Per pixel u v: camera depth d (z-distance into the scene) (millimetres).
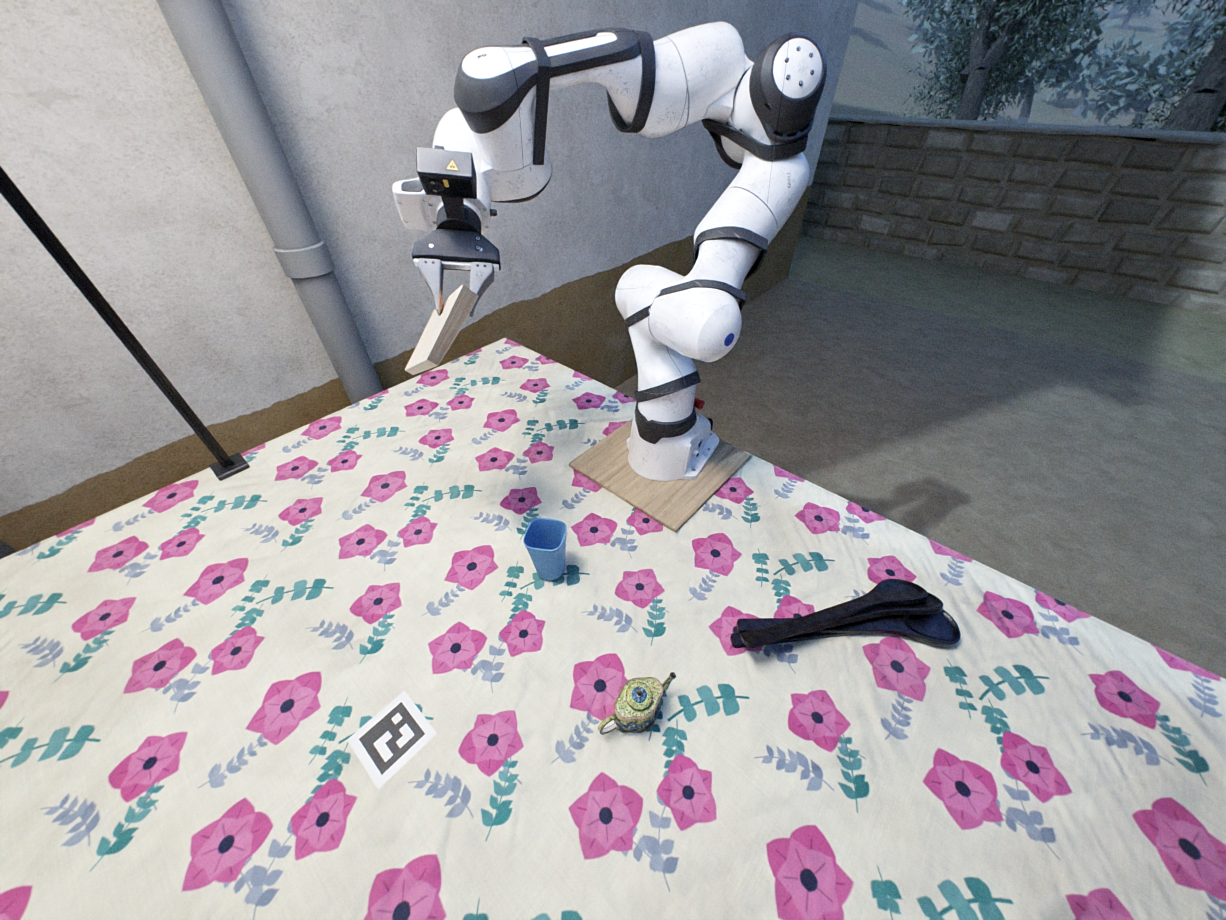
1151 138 3383
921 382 2836
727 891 477
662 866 492
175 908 471
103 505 1203
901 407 2638
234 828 519
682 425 852
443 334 545
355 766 564
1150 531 1936
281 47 1077
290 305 1321
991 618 705
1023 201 3985
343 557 803
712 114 690
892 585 737
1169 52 20239
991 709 607
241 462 979
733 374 2928
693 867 491
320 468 980
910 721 597
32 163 888
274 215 1098
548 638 687
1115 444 2367
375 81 1241
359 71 1206
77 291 1004
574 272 2127
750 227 681
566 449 1020
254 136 1002
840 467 2255
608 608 724
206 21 880
